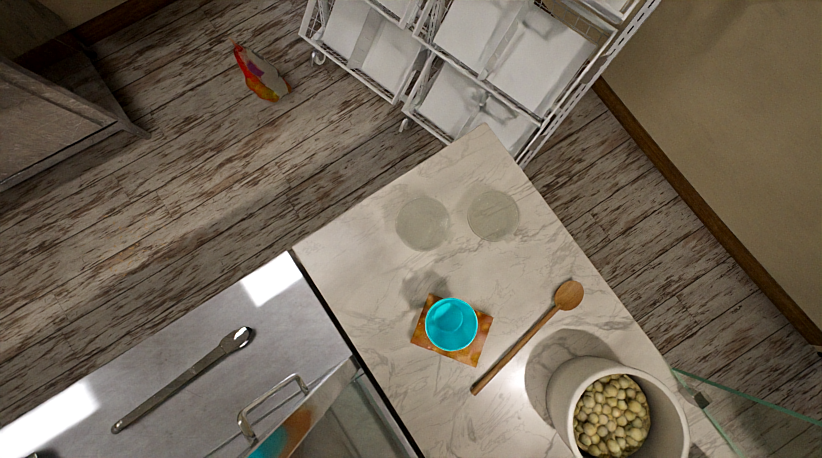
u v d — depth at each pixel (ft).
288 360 2.160
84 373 5.003
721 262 5.171
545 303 2.200
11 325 5.098
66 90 4.168
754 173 4.196
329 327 2.186
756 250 4.799
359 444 2.092
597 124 5.471
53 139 4.604
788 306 4.905
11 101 3.990
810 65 3.240
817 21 3.043
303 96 5.556
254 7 5.765
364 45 4.716
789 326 5.047
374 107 5.526
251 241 5.244
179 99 5.554
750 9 3.362
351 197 5.329
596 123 5.473
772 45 3.377
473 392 2.088
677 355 4.996
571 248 2.247
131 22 5.694
